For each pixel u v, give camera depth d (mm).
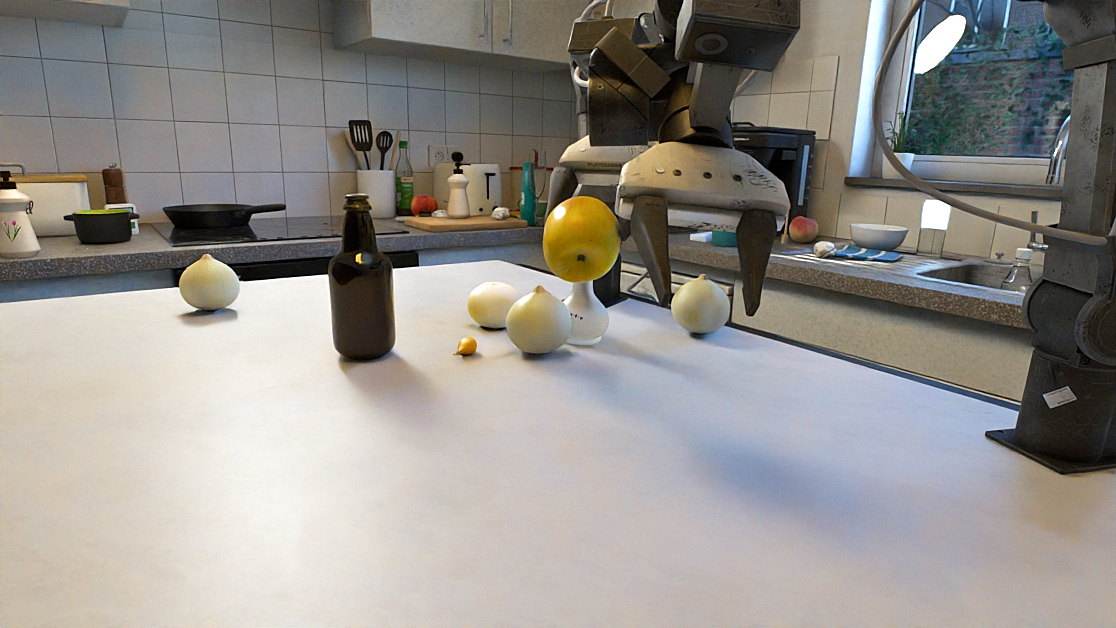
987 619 339
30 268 1263
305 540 393
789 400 648
